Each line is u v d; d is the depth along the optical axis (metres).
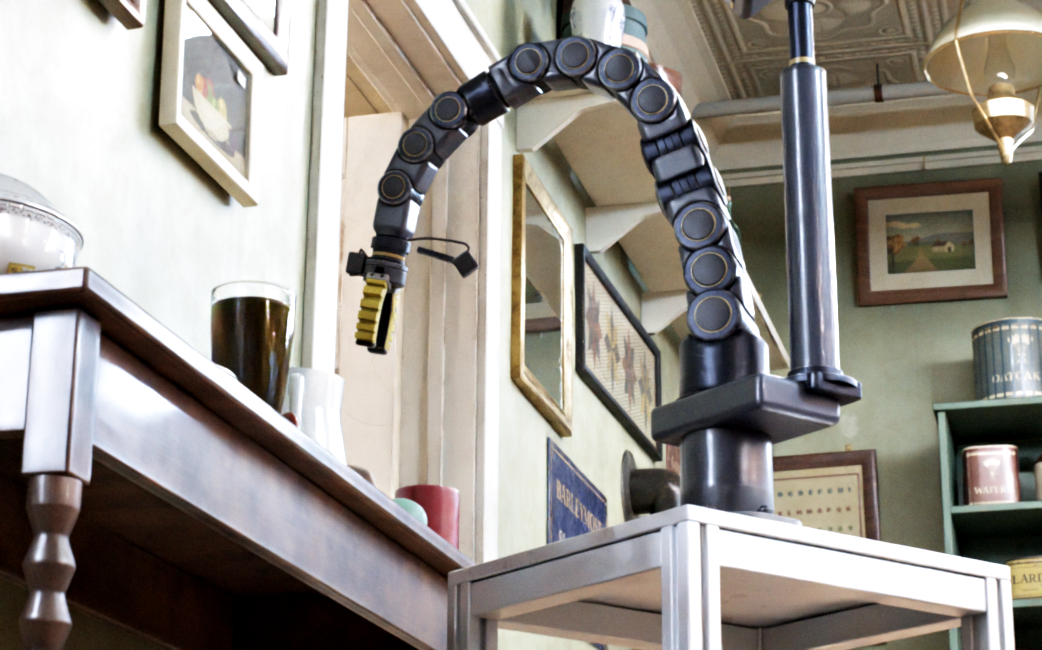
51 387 1.712
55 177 2.562
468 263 2.568
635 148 4.993
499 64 2.576
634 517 5.542
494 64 2.579
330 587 2.276
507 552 4.383
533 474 4.636
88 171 2.650
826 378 2.316
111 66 2.738
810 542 2.160
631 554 2.127
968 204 6.841
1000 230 6.785
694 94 6.749
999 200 6.807
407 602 2.522
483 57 4.425
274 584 2.730
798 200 2.407
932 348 6.770
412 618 2.535
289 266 3.306
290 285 3.303
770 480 2.360
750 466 2.341
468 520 4.169
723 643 2.529
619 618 2.445
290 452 2.142
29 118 2.508
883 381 6.776
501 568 2.288
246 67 3.123
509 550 4.399
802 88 2.448
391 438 4.208
